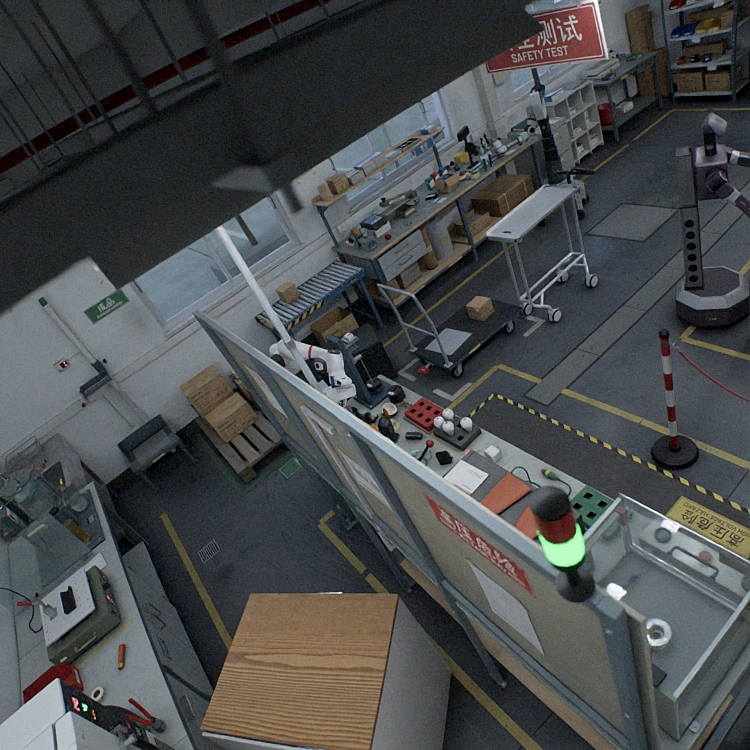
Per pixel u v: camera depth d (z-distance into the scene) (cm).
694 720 153.3
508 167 649.2
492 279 544.0
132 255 100.1
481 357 455.2
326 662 218.1
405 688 220.9
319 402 167.7
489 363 445.1
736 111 625.4
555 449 352.5
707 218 481.4
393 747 202.7
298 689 213.7
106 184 40.8
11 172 392.4
